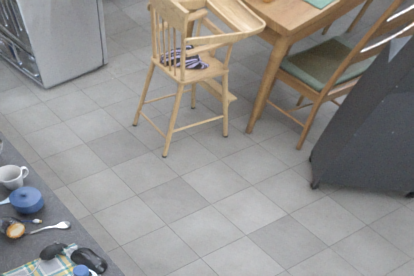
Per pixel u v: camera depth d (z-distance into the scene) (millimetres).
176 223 2161
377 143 1824
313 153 2321
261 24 1892
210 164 2401
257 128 2579
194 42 1753
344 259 2023
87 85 2857
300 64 2179
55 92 2816
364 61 2153
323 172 2099
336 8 1934
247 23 1908
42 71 2662
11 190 1135
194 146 2489
